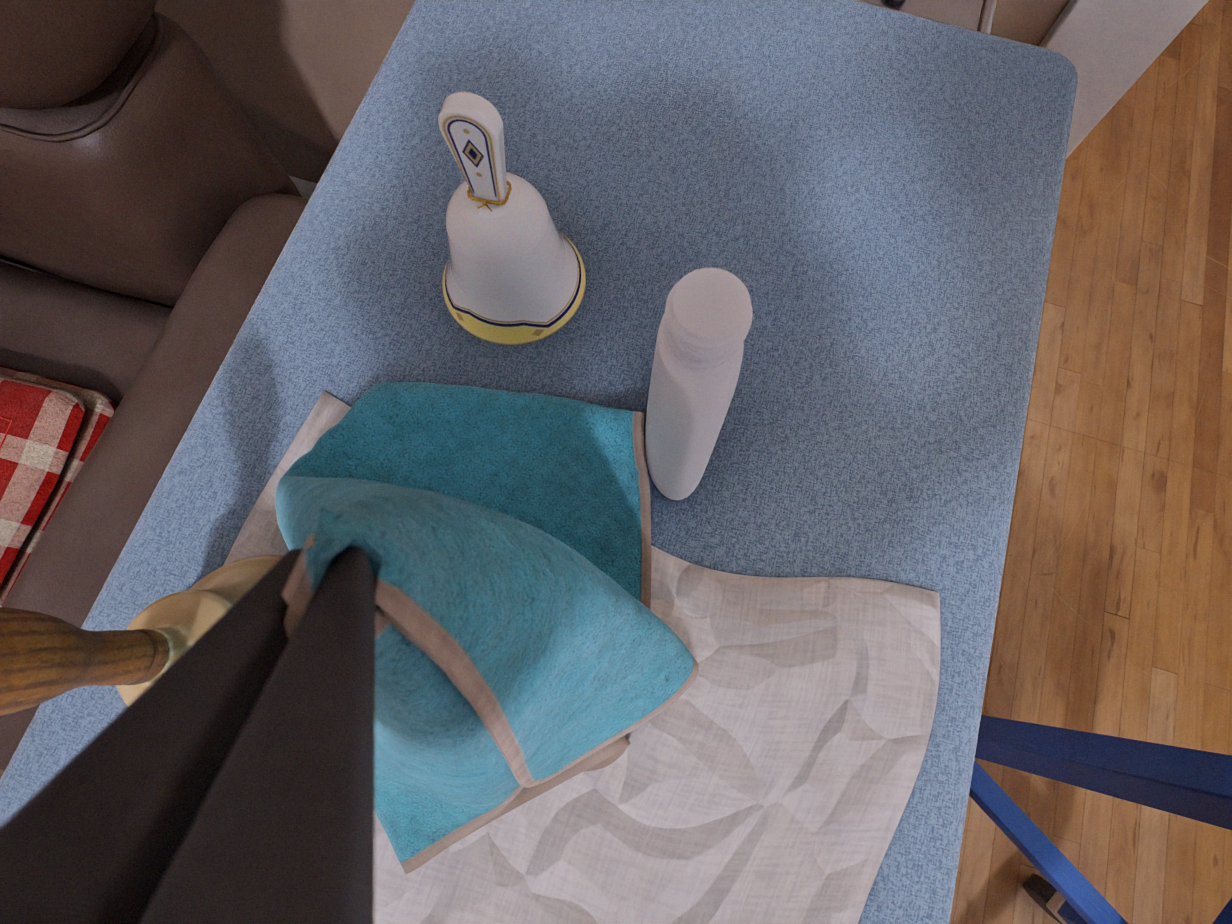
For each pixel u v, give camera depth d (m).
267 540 0.293
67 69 0.489
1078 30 0.590
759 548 0.299
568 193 0.349
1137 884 1.049
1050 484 1.233
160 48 0.596
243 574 0.274
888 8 0.392
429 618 0.111
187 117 0.629
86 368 0.755
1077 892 0.861
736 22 0.384
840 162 0.358
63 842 0.057
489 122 0.228
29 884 0.054
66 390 0.691
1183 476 1.244
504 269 0.284
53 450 0.667
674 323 0.183
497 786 0.226
